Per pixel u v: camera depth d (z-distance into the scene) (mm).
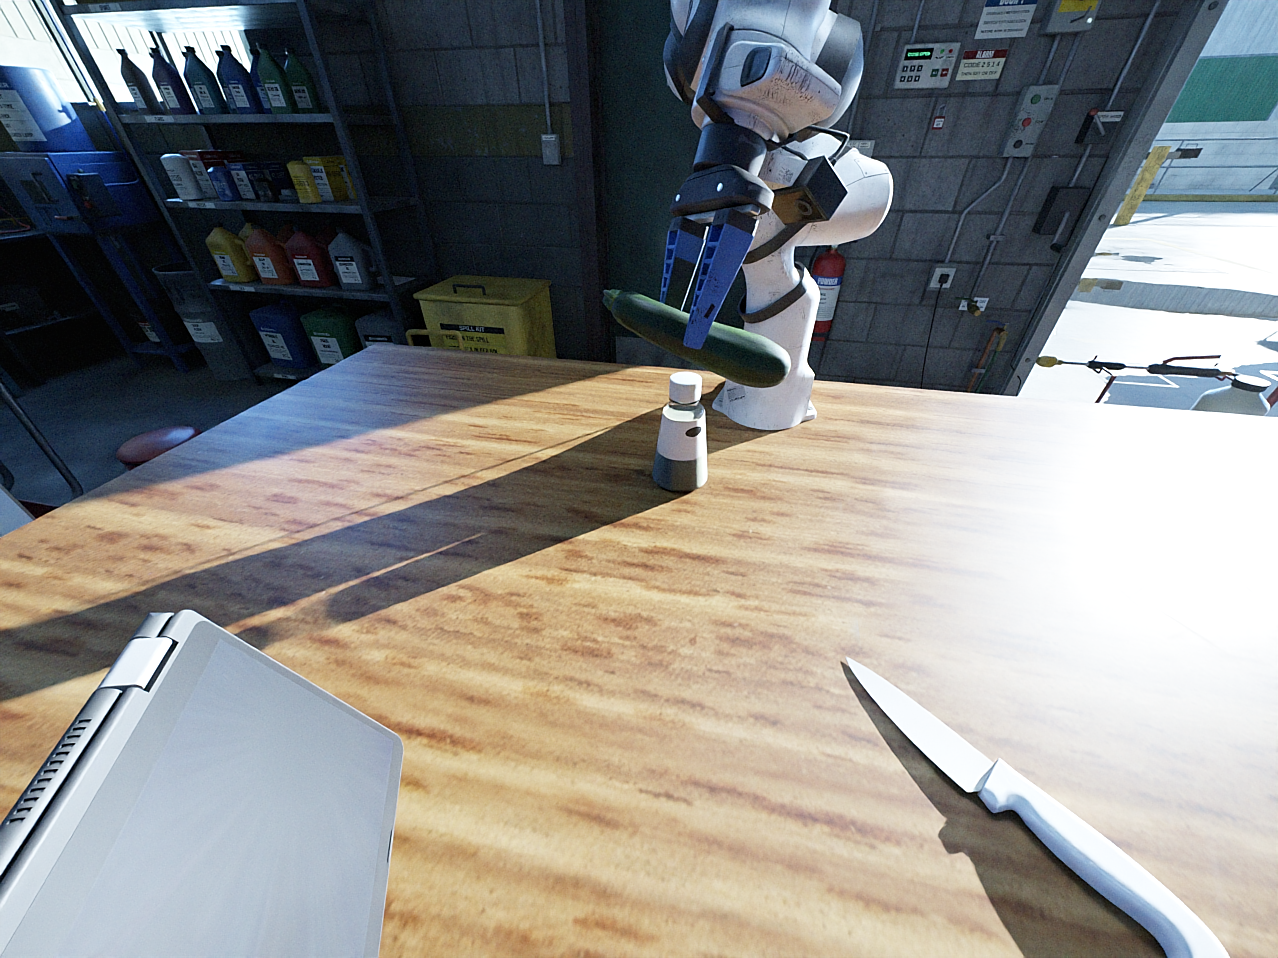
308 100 2192
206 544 596
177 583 544
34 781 194
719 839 344
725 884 323
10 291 3067
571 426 834
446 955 296
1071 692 433
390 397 931
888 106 1944
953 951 297
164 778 227
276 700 300
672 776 377
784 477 706
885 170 641
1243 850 339
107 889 193
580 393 941
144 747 225
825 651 468
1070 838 328
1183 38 1620
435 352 1124
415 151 2443
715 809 359
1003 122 1897
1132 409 873
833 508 647
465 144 2372
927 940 301
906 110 1939
